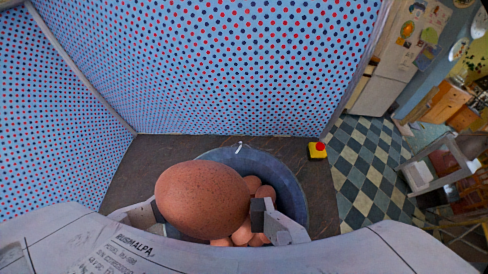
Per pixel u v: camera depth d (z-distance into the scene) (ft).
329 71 1.005
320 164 1.592
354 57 0.816
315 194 1.375
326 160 1.608
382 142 3.758
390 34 1.852
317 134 1.811
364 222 2.447
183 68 1.216
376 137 3.957
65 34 0.653
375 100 3.787
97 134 1.641
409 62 2.045
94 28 0.726
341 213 2.808
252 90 1.357
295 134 1.914
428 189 1.578
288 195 0.903
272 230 0.187
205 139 2.150
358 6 0.486
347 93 1.072
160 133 2.417
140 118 2.051
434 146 1.484
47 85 0.737
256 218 0.214
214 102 1.575
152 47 1.010
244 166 1.210
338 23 0.644
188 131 2.211
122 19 0.724
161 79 1.339
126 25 0.780
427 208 1.753
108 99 1.717
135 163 2.051
